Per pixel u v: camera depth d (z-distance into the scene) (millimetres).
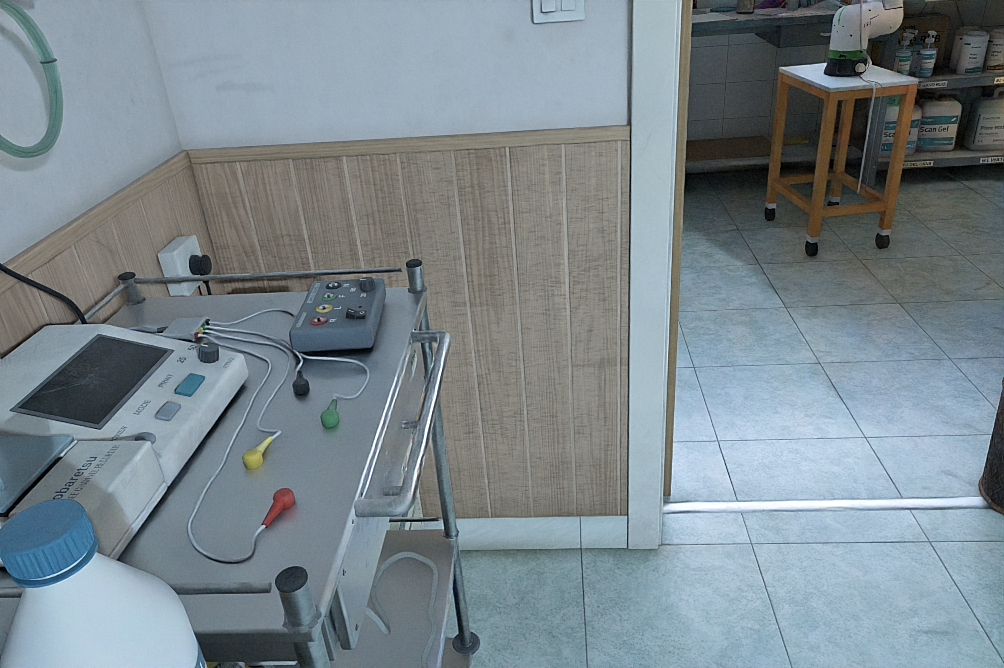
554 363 1579
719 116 4161
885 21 2977
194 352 859
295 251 1488
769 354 2537
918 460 2018
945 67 3827
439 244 1465
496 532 1808
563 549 1823
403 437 915
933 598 1627
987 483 1857
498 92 1333
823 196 3070
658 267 1459
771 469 2027
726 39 3974
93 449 681
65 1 1092
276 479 724
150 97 1307
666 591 1690
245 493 709
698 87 4094
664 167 1366
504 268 1483
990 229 3316
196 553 644
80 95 1116
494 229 1445
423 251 1474
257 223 1464
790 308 2811
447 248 1468
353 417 807
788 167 4267
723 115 4158
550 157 1374
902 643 1536
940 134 3825
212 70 1340
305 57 1321
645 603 1665
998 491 1820
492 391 1620
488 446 1690
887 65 3500
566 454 1690
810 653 1529
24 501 624
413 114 1358
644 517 1757
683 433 2190
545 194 1407
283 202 1440
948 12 3866
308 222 1457
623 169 1378
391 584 1207
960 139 4028
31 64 1015
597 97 1328
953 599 1621
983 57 3596
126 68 1238
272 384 879
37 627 347
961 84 3600
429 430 783
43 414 724
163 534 668
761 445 2118
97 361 808
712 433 2181
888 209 3124
